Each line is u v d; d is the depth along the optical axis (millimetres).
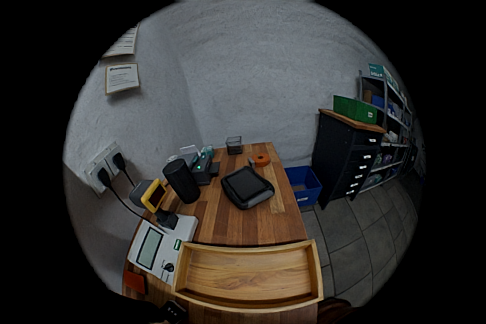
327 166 946
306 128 1086
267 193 335
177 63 578
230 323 65
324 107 915
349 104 523
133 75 212
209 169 464
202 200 389
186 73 723
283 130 1111
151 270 137
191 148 626
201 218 327
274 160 527
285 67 712
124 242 206
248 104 970
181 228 268
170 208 368
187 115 884
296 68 703
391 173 821
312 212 1084
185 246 211
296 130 1110
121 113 249
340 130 662
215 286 152
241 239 262
